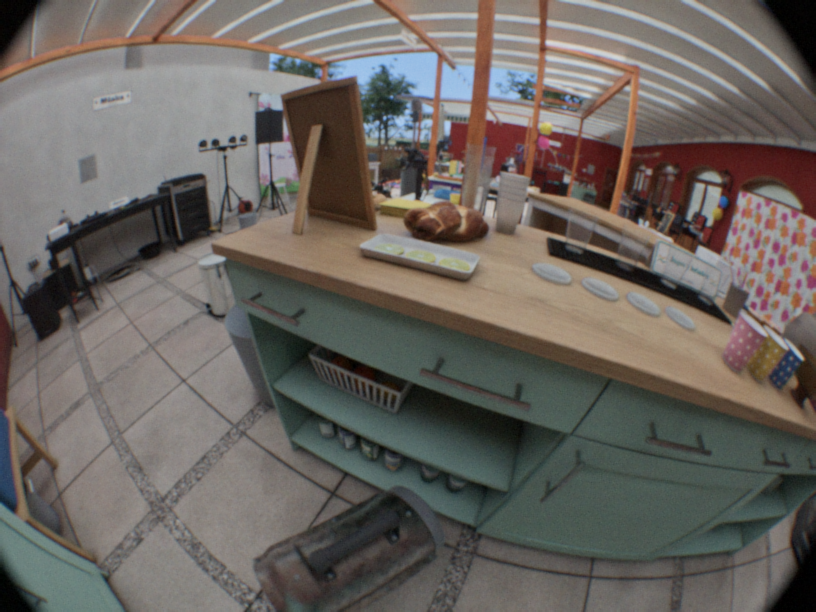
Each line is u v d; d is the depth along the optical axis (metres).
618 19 1.279
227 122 3.292
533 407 0.400
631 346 0.313
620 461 0.370
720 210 2.951
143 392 1.114
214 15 1.674
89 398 0.943
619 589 0.479
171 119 2.432
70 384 0.954
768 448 0.174
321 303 0.490
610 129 7.050
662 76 1.984
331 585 0.413
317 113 0.488
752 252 1.038
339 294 0.460
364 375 0.806
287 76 3.847
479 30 1.162
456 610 0.550
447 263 0.466
